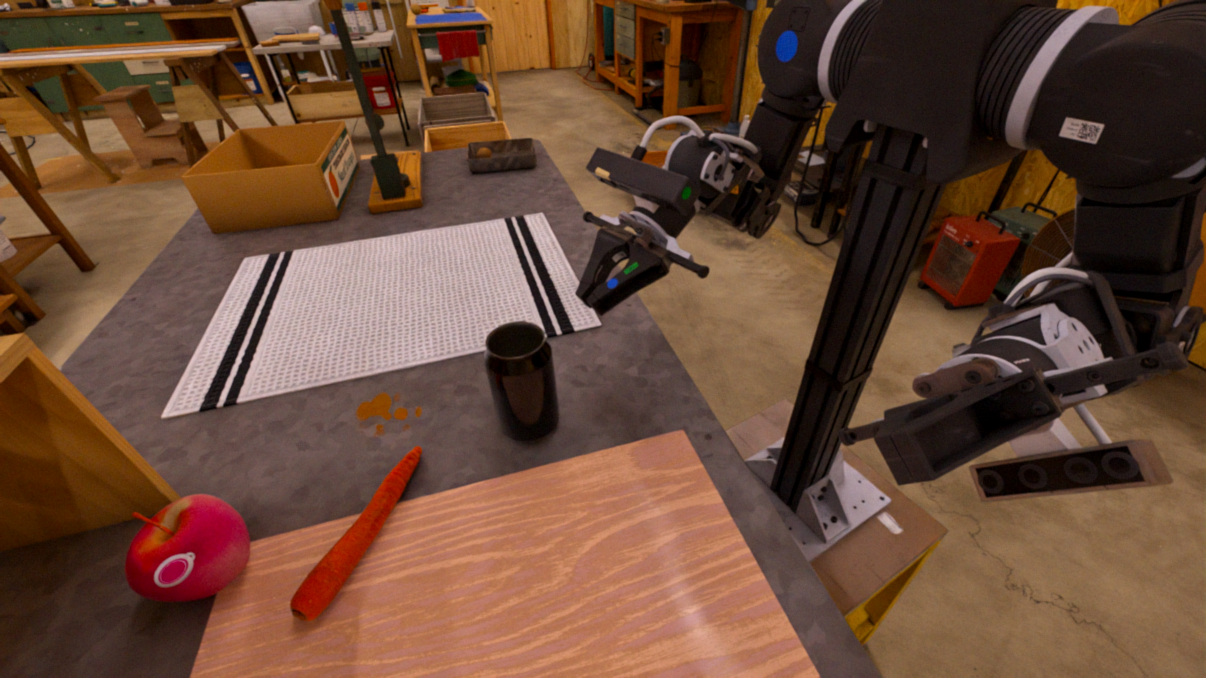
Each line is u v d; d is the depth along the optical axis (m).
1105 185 0.384
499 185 1.090
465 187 1.086
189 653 0.372
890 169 0.514
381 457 0.511
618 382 0.590
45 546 0.443
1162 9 0.358
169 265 0.840
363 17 3.872
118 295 2.379
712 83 4.685
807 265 2.447
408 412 0.560
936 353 1.909
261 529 0.450
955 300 2.087
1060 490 0.306
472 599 0.396
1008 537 1.323
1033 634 1.140
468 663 0.361
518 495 0.470
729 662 0.358
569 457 0.505
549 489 0.475
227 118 3.556
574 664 0.359
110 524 0.457
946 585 1.229
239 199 0.904
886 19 0.449
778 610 0.384
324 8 5.474
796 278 2.355
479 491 0.475
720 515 0.449
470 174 1.148
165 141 3.735
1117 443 0.286
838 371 0.680
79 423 0.393
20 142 3.332
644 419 0.543
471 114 2.360
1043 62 0.373
